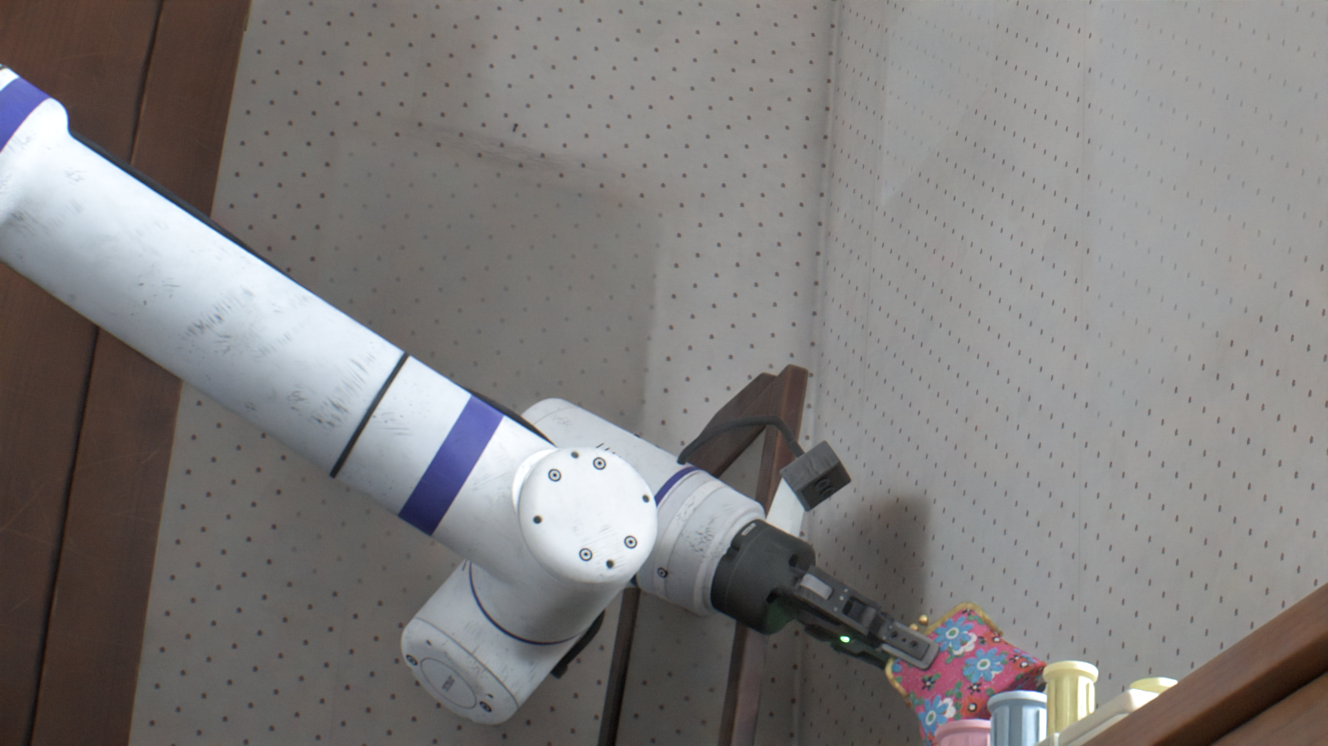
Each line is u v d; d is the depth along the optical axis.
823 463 2.156
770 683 3.100
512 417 2.044
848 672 2.992
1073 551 2.569
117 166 1.996
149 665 2.774
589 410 3.153
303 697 2.838
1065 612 2.552
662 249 3.295
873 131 3.340
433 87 3.249
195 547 2.857
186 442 2.906
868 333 3.188
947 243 3.037
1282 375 2.300
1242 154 2.463
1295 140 2.381
